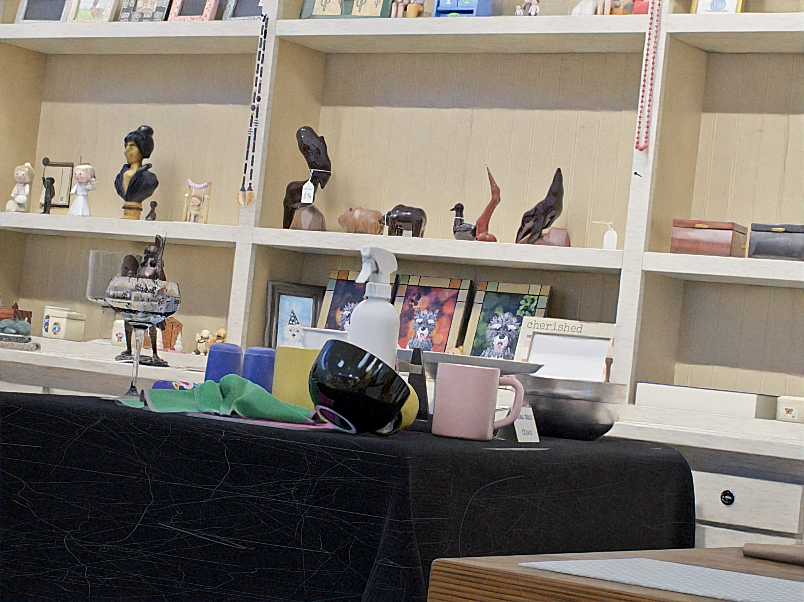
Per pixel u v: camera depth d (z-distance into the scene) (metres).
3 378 4.253
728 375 3.756
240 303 4.188
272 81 4.203
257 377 2.758
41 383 4.188
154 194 4.625
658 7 3.665
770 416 3.558
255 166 4.197
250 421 2.308
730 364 3.756
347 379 2.282
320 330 3.023
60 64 4.837
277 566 2.115
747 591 0.933
